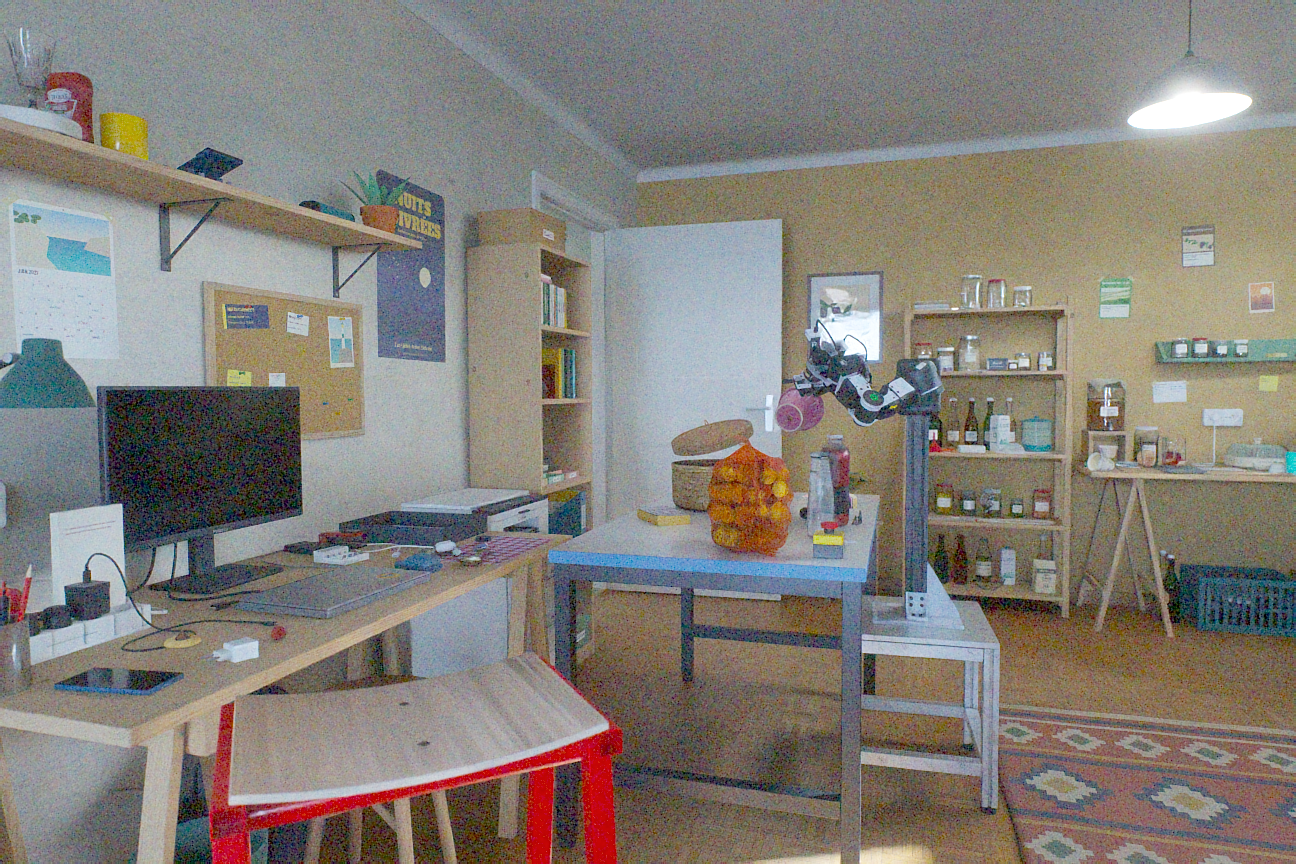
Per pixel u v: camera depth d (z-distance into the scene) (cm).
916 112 398.0
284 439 198.0
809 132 428.2
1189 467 379.4
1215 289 413.5
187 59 190.6
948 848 204.8
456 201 304.2
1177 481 422.4
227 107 201.9
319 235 222.4
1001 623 400.1
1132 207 423.0
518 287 303.5
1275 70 347.3
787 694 308.6
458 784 94.2
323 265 235.5
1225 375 413.8
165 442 164.9
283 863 188.4
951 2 284.6
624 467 462.1
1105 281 428.3
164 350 185.4
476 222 318.4
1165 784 236.4
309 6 229.0
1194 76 255.5
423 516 245.9
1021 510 435.5
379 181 259.8
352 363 245.6
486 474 311.2
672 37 311.7
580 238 517.1
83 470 167.4
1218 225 411.8
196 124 193.1
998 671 218.3
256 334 209.4
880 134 432.2
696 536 219.7
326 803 87.7
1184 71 258.0
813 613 419.5
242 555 207.7
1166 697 303.7
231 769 83.8
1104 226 427.3
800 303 477.0
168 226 185.5
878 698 267.7
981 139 440.1
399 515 248.3
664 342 452.4
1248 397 411.2
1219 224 411.7
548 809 119.1
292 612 151.0
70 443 164.8
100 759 171.6
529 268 301.8
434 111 289.6
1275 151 403.1
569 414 354.5
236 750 88.1
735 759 254.6
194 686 115.2
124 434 155.9
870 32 308.2
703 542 211.0
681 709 294.6
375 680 196.1
